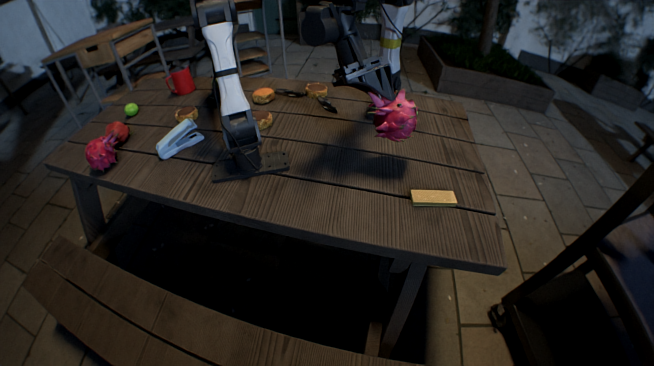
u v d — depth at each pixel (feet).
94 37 4.685
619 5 7.447
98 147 1.930
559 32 9.860
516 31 10.673
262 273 3.996
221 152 2.224
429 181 1.948
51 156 2.378
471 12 10.667
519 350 2.950
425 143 2.290
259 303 3.656
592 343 2.300
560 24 9.605
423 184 1.926
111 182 2.004
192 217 4.761
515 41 11.096
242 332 2.046
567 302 2.772
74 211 4.848
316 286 3.852
